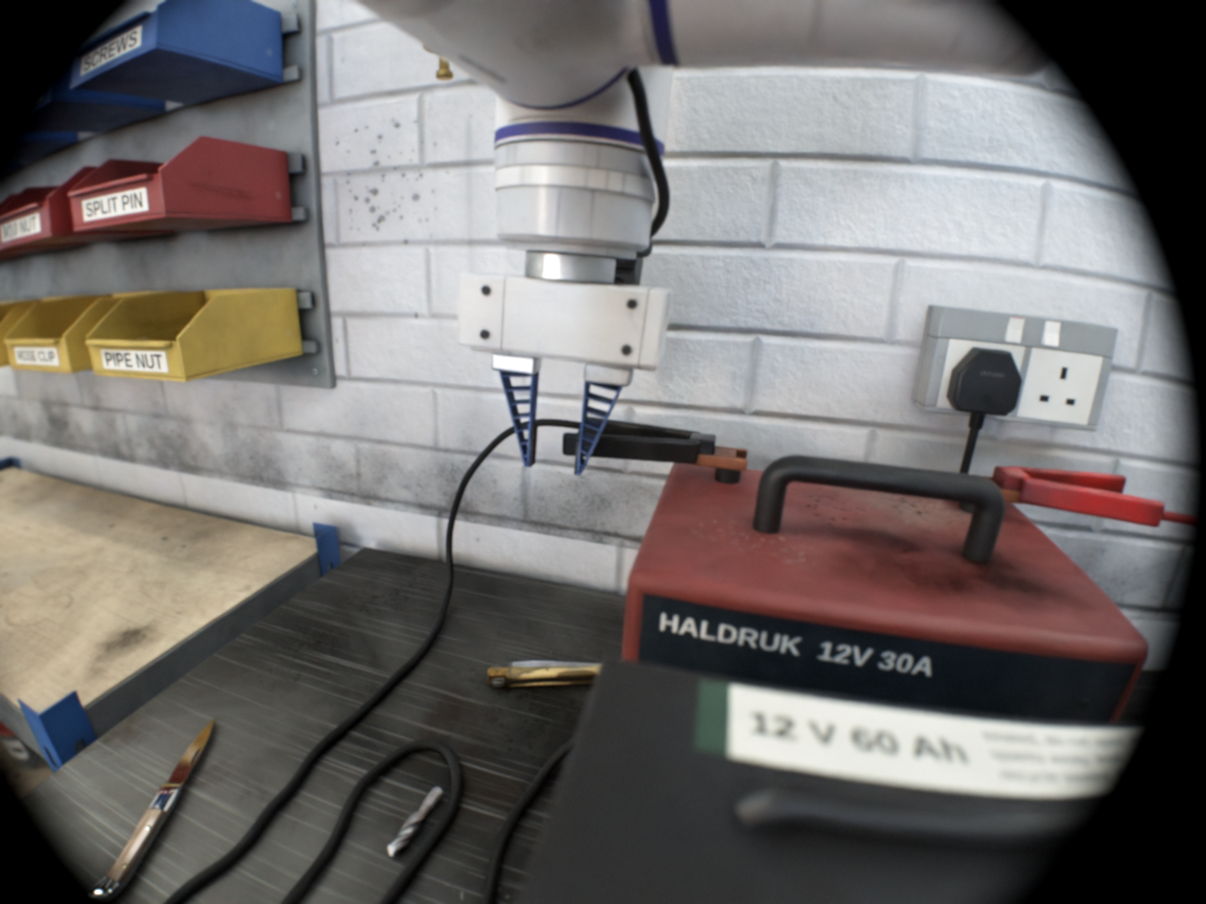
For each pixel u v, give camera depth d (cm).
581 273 31.7
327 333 62.6
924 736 16.0
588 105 25.9
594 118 26.6
